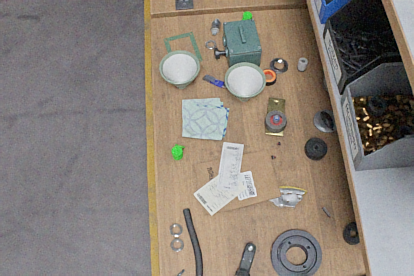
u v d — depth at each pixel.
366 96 0.940
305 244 1.230
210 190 1.318
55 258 2.138
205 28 1.567
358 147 0.855
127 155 2.364
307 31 1.562
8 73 2.586
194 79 1.480
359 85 0.903
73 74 2.576
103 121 2.448
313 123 1.412
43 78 2.567
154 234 2.190
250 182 1.326
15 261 2.129
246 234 1.269
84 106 2.487
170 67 1.425
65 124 2.441
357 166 0.871
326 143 1.384
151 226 2.207
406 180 0.880
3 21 2.755
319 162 1.358
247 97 1.343
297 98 1.449
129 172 2.325
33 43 2.675
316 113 1.421
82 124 2.441
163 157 1.366
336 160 1.360
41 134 2.417
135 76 2.566
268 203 1.306
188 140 1.389
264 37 1.550
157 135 1.397
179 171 1.348
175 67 1.436
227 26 1.462
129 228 2.203
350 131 0.895
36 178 2.311
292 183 1.331
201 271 1.209
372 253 0.821
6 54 2.645
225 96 1.453
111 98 2.507
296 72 1.491
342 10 0.954
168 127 1.408
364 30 1.020
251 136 1.394
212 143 1.385
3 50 2.658
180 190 1.323
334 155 1.367
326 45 1.000
